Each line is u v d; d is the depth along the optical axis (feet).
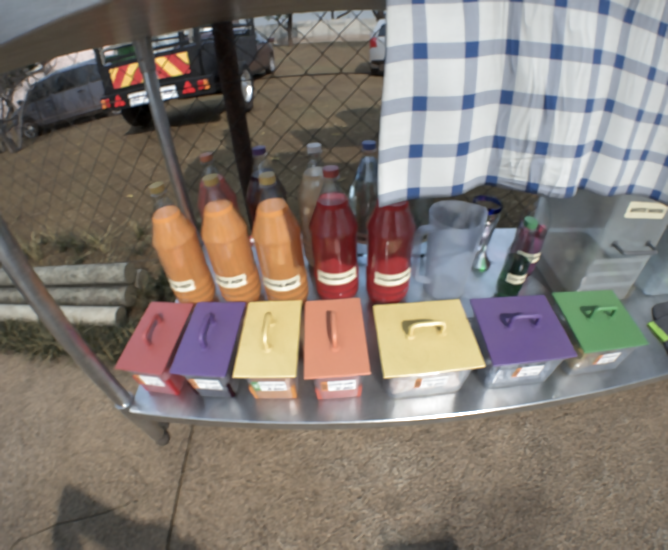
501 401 1.888
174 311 2.117
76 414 2.432
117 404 1.845
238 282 2.400
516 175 0.662
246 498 2.022
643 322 2.247
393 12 0.444
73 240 4.657
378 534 1.826
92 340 2.998
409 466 2.193
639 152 0.620
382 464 2.218
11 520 1.572
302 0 1.245
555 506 1.812
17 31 0.508
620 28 0.448
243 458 2.261
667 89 0.512
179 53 7.810
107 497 1.906
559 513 1.767
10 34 0.508
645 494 1.700
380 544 1.773
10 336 2.979
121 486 1.993
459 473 2.115
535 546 1.627
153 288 3.653
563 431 2.253
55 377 2.722
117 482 2.013
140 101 8.520
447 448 2.277
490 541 1.708
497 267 2.893
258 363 1.797
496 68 0.538
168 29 1.792
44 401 2.489
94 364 1.622
